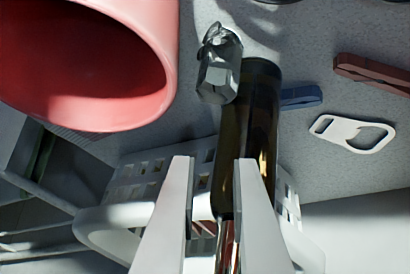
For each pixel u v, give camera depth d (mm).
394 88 347
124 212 421
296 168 476
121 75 296
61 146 980
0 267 888
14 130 415
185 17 346
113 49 309
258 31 344
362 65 339
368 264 461
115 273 682
